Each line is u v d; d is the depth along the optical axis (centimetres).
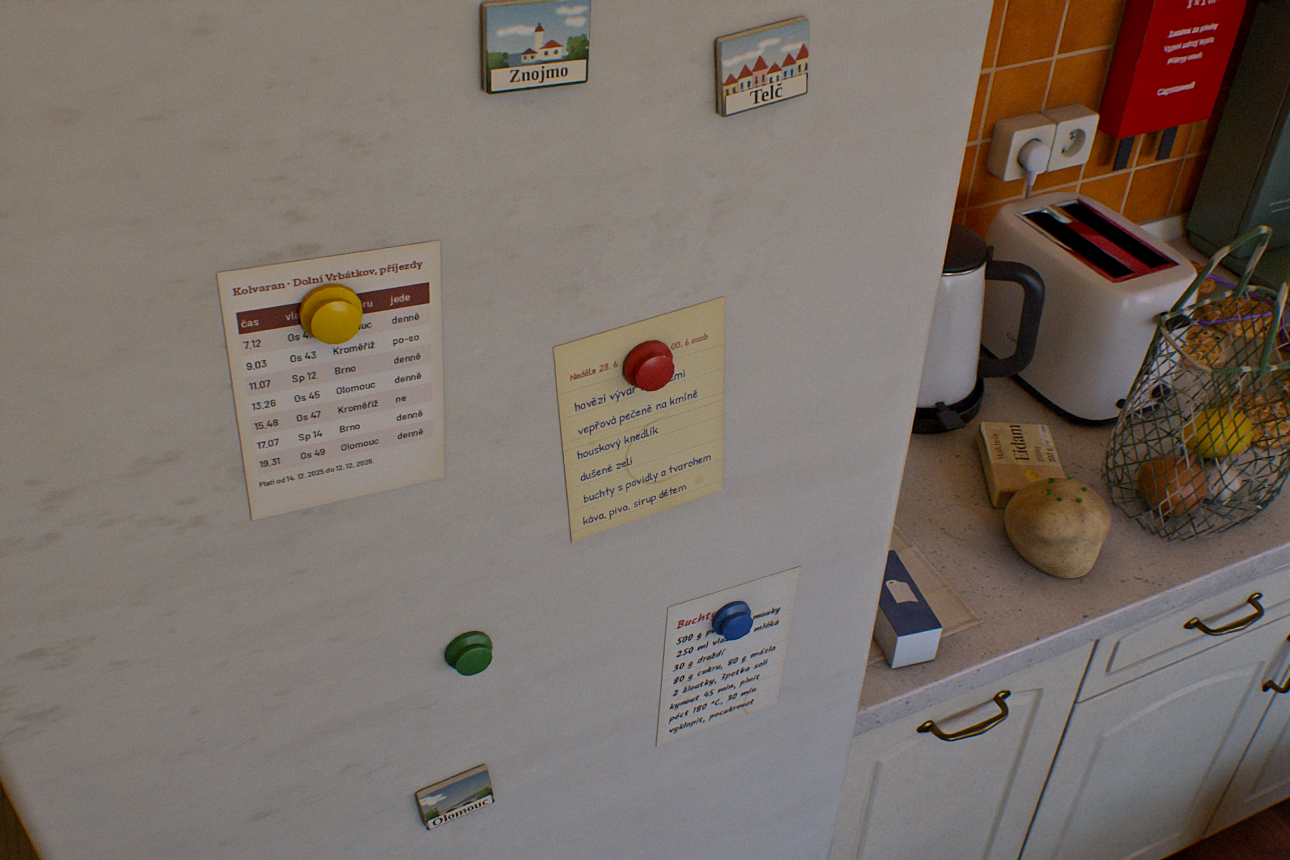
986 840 156.1
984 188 171.0
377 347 62.2
